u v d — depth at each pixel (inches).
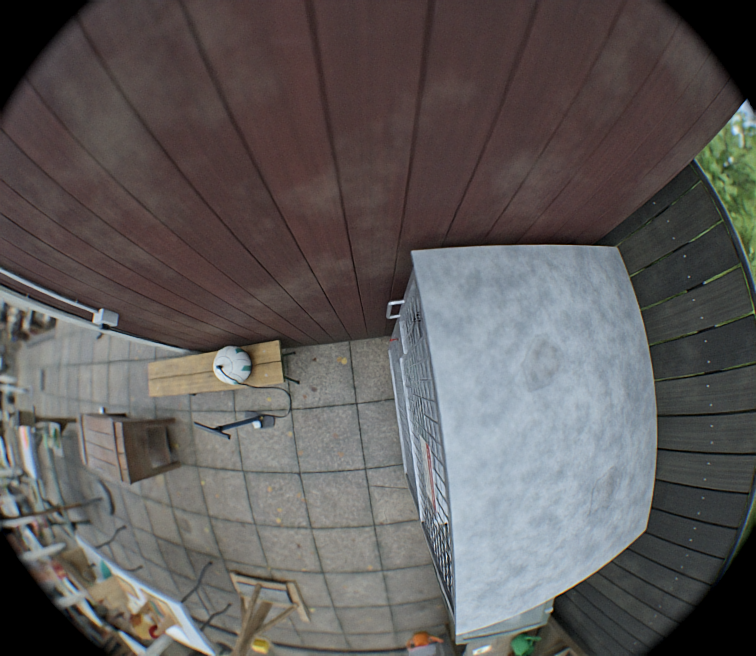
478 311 18.30
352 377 67.97
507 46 5.41
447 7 4.05
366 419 64.89
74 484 46.03
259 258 21.29
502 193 16.30
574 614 14.26
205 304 29.09
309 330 51.16
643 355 17.02
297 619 42.33
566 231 21.90
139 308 25.14
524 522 13.58
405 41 5.83
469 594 11.62
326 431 63.90
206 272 21.46
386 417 65.04
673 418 13.74
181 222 13.79
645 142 7.85
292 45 5.39
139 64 3.04
